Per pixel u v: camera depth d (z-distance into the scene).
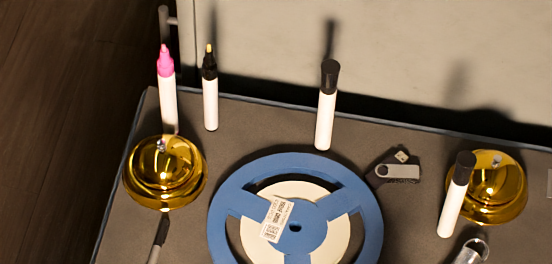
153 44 2.473
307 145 1.178
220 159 1.165
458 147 1.181
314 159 1.153
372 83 1.239
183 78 1.302
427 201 1.141
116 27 2.500
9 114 2.355
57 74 2.419
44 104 2.372
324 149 1.170
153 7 2.536
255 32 1.205
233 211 1.128
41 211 2.219
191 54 1.261
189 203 1.132
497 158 1.102
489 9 1.104
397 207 1.136
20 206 2.224
